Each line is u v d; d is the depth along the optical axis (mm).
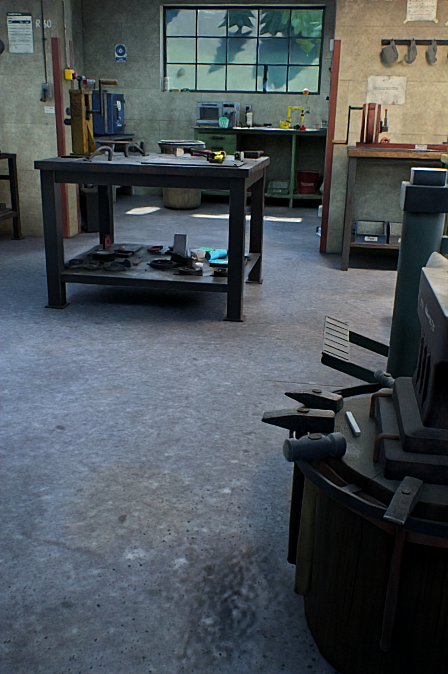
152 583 1638
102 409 2575
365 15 4955
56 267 3776
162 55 8431
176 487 2057
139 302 4005
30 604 1560
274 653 1436
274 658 1423
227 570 1691
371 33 4985
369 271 4935
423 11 4882
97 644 1448
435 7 4861
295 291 4335
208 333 3480
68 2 5536
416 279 2069
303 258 5319
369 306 4038
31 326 3522
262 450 2293
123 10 8239
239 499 2001
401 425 1303
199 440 2352
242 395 2732
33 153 5705
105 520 1884
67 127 5707
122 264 4024
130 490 2034
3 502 1957
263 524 1883
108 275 3762
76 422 2464
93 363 3035
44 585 1623
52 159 3696
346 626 1356
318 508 1431
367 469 1282
